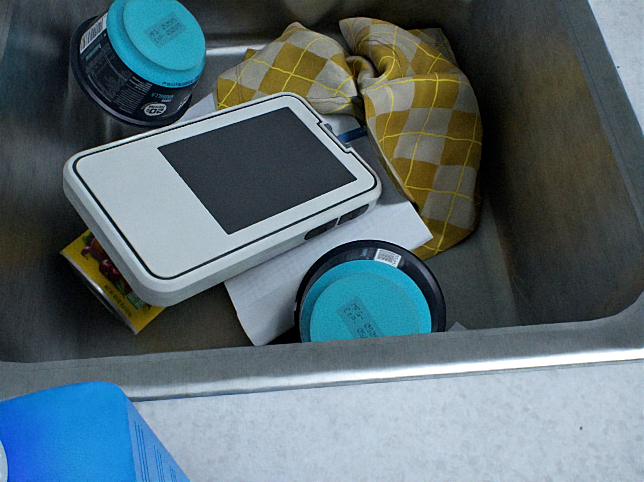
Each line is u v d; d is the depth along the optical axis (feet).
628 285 1.194
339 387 1.027
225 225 1.359
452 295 1.709
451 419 1.002
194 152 1.463
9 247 1.314
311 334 1.393
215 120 1.542
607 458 0.973
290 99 1.663
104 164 1.370
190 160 1.445
